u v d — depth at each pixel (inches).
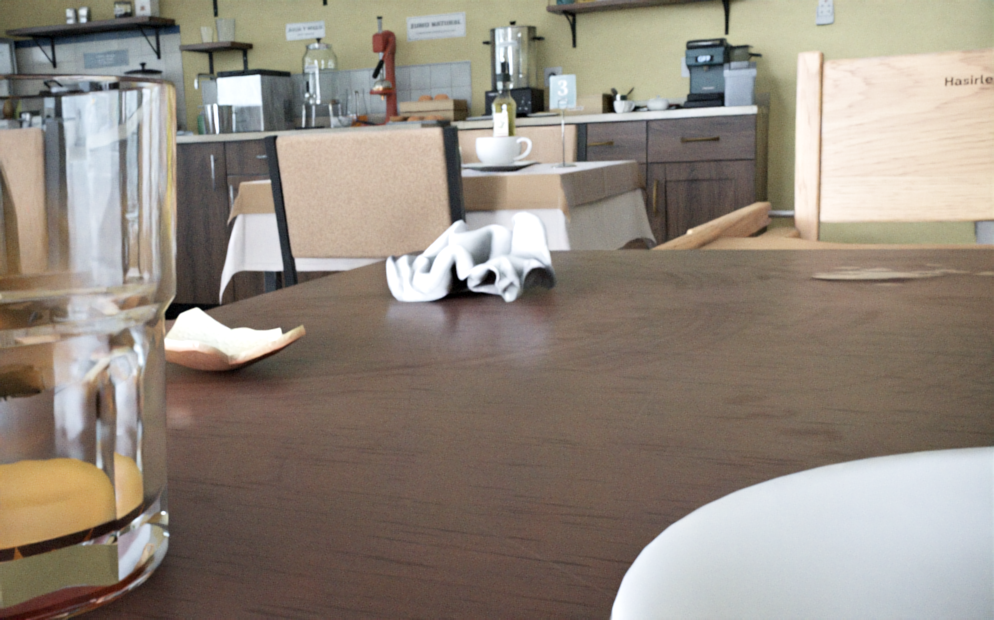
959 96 43.15
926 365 13.36
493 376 13.83
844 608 5.82
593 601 7.06
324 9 214.10
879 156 44.81
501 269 20.29
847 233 181.37
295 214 85.80
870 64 44.46
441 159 79.37
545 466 9.97
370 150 81.39
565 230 81.68
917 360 13.66
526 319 18.03
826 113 45.50
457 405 12.40
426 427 11.51
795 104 181.59
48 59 243.40
